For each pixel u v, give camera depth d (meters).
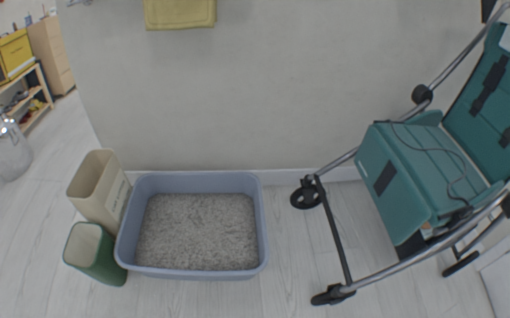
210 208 0.727
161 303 0.504
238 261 0.589
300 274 0.607
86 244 0.494
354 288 0.392
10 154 0.683
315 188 0.711
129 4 0.395
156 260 0.564
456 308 0.406
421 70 0.562
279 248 0.678
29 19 0.954
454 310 0.403
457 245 0.613
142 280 0.550
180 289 0.548
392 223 0.384
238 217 0.704
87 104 0.562
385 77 0.584
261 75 0.570
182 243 0.618
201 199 0.753
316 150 0.779
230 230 0.669
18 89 1.069
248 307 0.524
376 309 0.490
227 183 0.754
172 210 0.707
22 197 0.675
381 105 0.658
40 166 0.852
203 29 0.471
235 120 0.665
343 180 0.908
